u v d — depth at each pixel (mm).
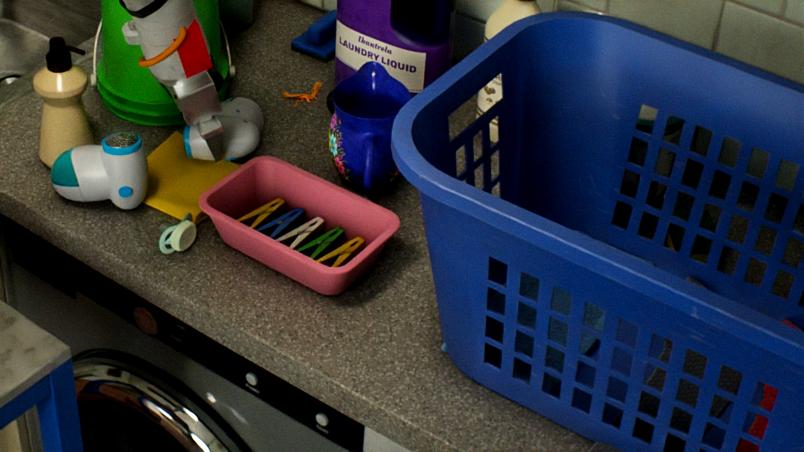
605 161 1427
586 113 1420
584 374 1292
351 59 1723
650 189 1515
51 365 1298
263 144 1664
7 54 2200
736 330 977
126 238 1505
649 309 1059
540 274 1131
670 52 1336
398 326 1369
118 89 1702
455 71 1294
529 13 1549
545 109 1419
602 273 1048
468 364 1285
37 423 1973
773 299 1332
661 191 1530
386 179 1548
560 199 1462
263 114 1723
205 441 1590
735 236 1480
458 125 1693
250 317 1387
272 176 1535
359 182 1550
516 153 1415
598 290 1090
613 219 1516
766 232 1484
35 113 1733
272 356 1354
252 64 1831
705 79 1318
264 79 1797
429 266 1452
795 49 1454
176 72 1464
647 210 1409
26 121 1717
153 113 1691
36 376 1285
